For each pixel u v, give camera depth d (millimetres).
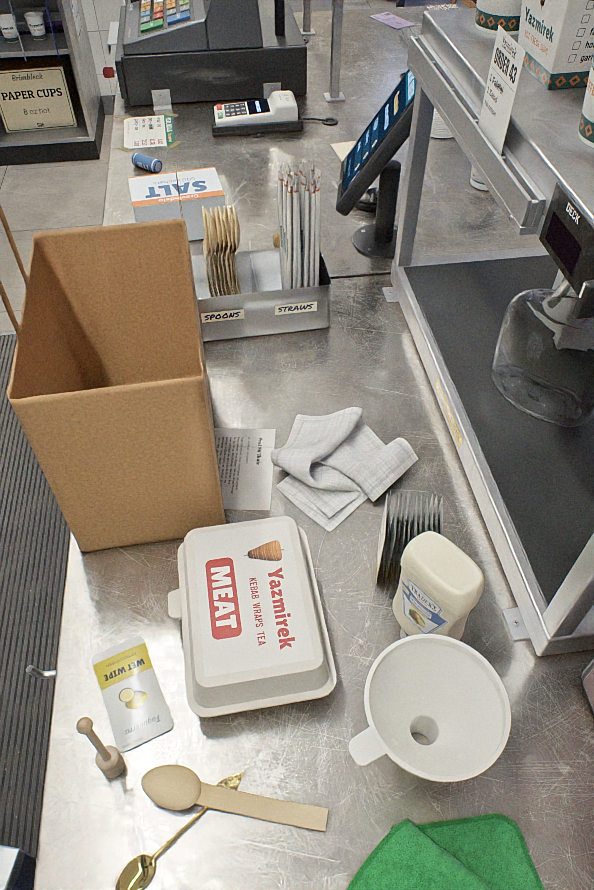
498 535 705
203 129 1411
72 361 814
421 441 828
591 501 709
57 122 3140
